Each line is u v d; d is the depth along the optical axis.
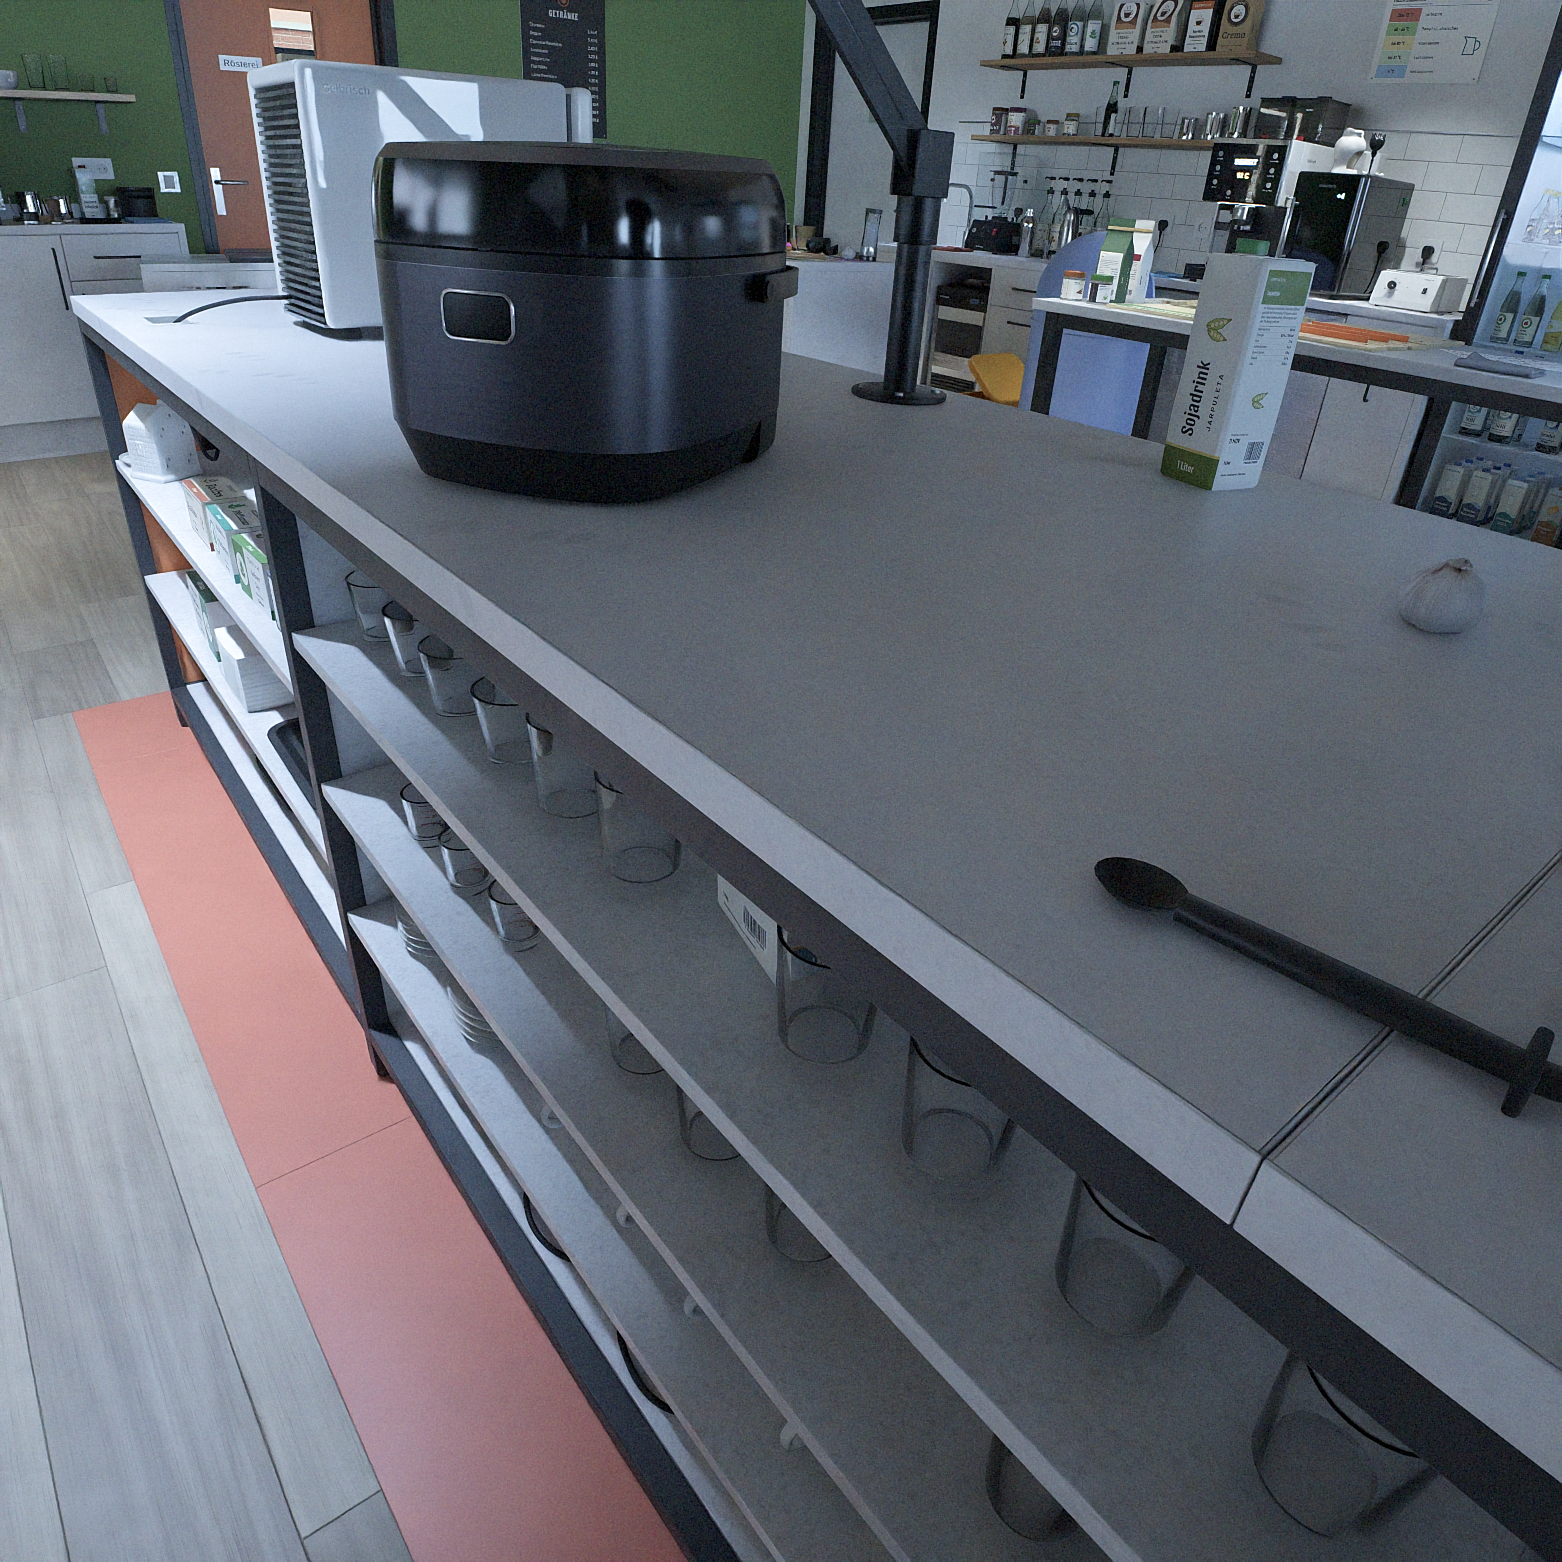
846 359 3.845
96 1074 1.390
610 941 0.673
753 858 0.446
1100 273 2.795
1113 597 0.663
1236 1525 0.386
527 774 0.852
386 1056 1.328
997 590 0.660
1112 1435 0.415
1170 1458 0.408
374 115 1.336
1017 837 0.407
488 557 0.661
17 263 3.798
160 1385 1.036
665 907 0.708
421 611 0.706
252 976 1.582
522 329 0.699
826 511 0.797
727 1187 0.734
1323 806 0.442
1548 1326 0.233
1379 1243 0.252
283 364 1.253
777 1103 0.563
